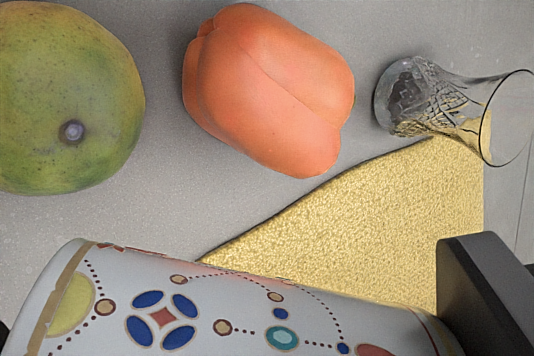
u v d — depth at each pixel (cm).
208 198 28.7
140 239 27.1
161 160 26.2
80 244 6.4
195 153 27.2
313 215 33.4
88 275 5.7
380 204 37.2
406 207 39.3
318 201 33.2
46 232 24.0
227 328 5.5
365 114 33.7
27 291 24.4
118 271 5.9
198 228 29.0
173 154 26.5
